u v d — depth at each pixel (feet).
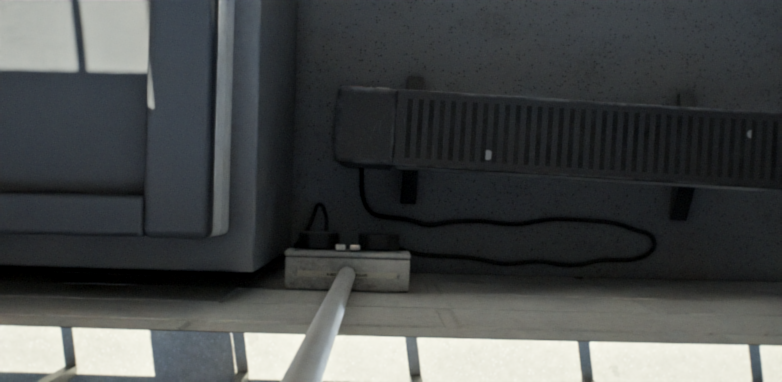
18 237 5.204
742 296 6.157
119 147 4.685
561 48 7.343
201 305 4.965
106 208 4.580
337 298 4.124
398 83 7.343
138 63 4.685
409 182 7.207
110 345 4.029
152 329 4.060
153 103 4.581
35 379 4.029
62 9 4.685
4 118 4.685
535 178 7.343
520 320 4.700
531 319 4.751
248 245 5.204
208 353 4.029
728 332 4.453
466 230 7.343
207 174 4.587
